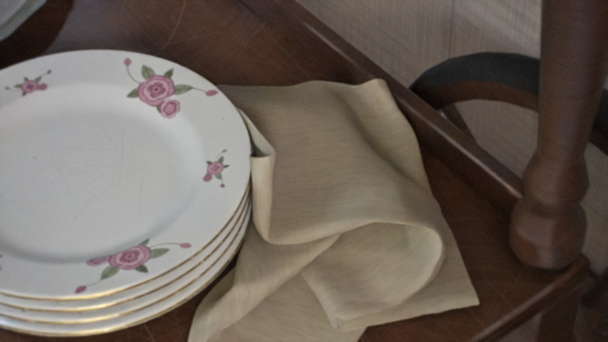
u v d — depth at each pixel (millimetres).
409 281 655
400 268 662
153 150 687
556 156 614
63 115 707
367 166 684
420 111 720
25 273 618
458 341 640
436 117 716
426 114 718
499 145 892
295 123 719
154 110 703
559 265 655
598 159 813
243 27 806
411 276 656
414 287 651
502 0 819
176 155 684
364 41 971
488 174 690
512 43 831
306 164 699
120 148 689
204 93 701
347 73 759
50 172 678
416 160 713
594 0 540
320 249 657
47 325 626
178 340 643
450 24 875
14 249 639
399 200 665
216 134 681
